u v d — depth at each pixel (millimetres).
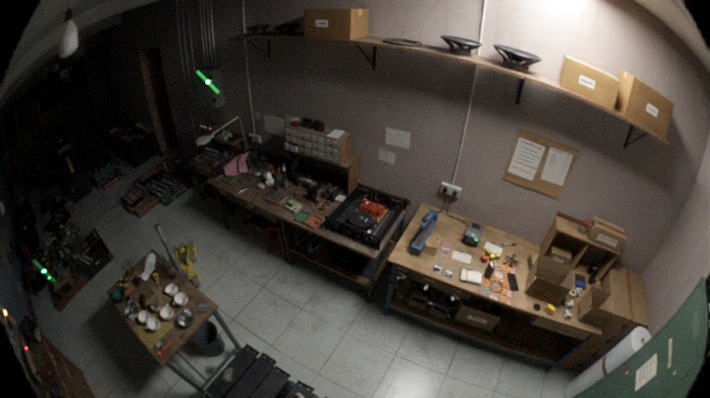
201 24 2805
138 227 3492
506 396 2048
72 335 1940
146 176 3957
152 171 4070
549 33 1483
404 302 2676
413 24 1928
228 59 2954
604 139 1637
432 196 2711
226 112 3460
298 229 3678
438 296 2729
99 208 3736
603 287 1930
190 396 1915
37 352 924
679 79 955
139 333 1542
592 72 1239
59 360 1215
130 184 4295
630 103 1165
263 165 3338
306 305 2840
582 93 1347
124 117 5509
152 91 4436
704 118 872
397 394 2149
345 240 2482
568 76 1350
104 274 2762
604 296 1698
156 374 1991
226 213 3842
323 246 3079
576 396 1556
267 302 2829
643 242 1761
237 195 2891
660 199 1510
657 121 1091
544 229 2292
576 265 2165
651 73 1139
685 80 905
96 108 6732
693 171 1167
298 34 2194
